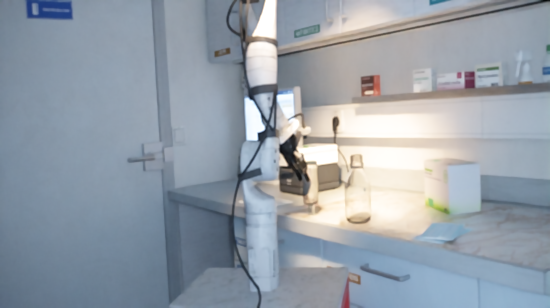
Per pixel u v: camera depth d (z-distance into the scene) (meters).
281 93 2.610
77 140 2.421
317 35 2.092
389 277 1.467
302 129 1.804
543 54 1.702
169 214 2.711
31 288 2.312
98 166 2.483
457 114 1.922
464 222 1.580
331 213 1.846
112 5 2.510
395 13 1.760
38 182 2.322
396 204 1.915
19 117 2.271
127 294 2.580
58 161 2.372
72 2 2.397
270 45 1.443
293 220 1.830
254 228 1.429
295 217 1.833
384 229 1.569
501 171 1.851
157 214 2.670
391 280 1.513
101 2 2.478
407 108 2.109
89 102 2.452
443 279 1.364
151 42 2.634
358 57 2.384
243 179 1.425
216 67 2.883
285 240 1.929
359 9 1.894
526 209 1.686
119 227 2.550
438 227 1.506
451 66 1.988
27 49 2.285
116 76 2.528
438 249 1.334
